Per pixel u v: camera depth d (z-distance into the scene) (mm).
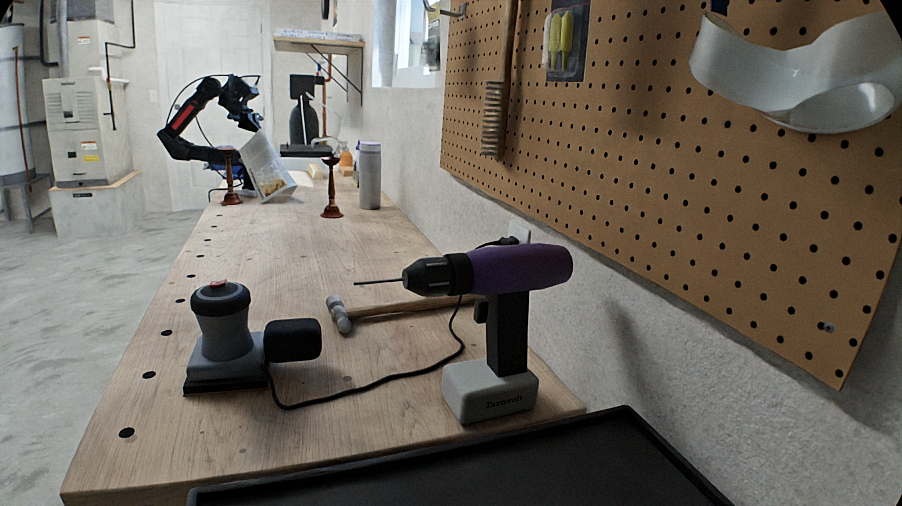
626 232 480
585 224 547
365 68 2041
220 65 4076
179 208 4420
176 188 4338
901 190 230
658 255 439
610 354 551
